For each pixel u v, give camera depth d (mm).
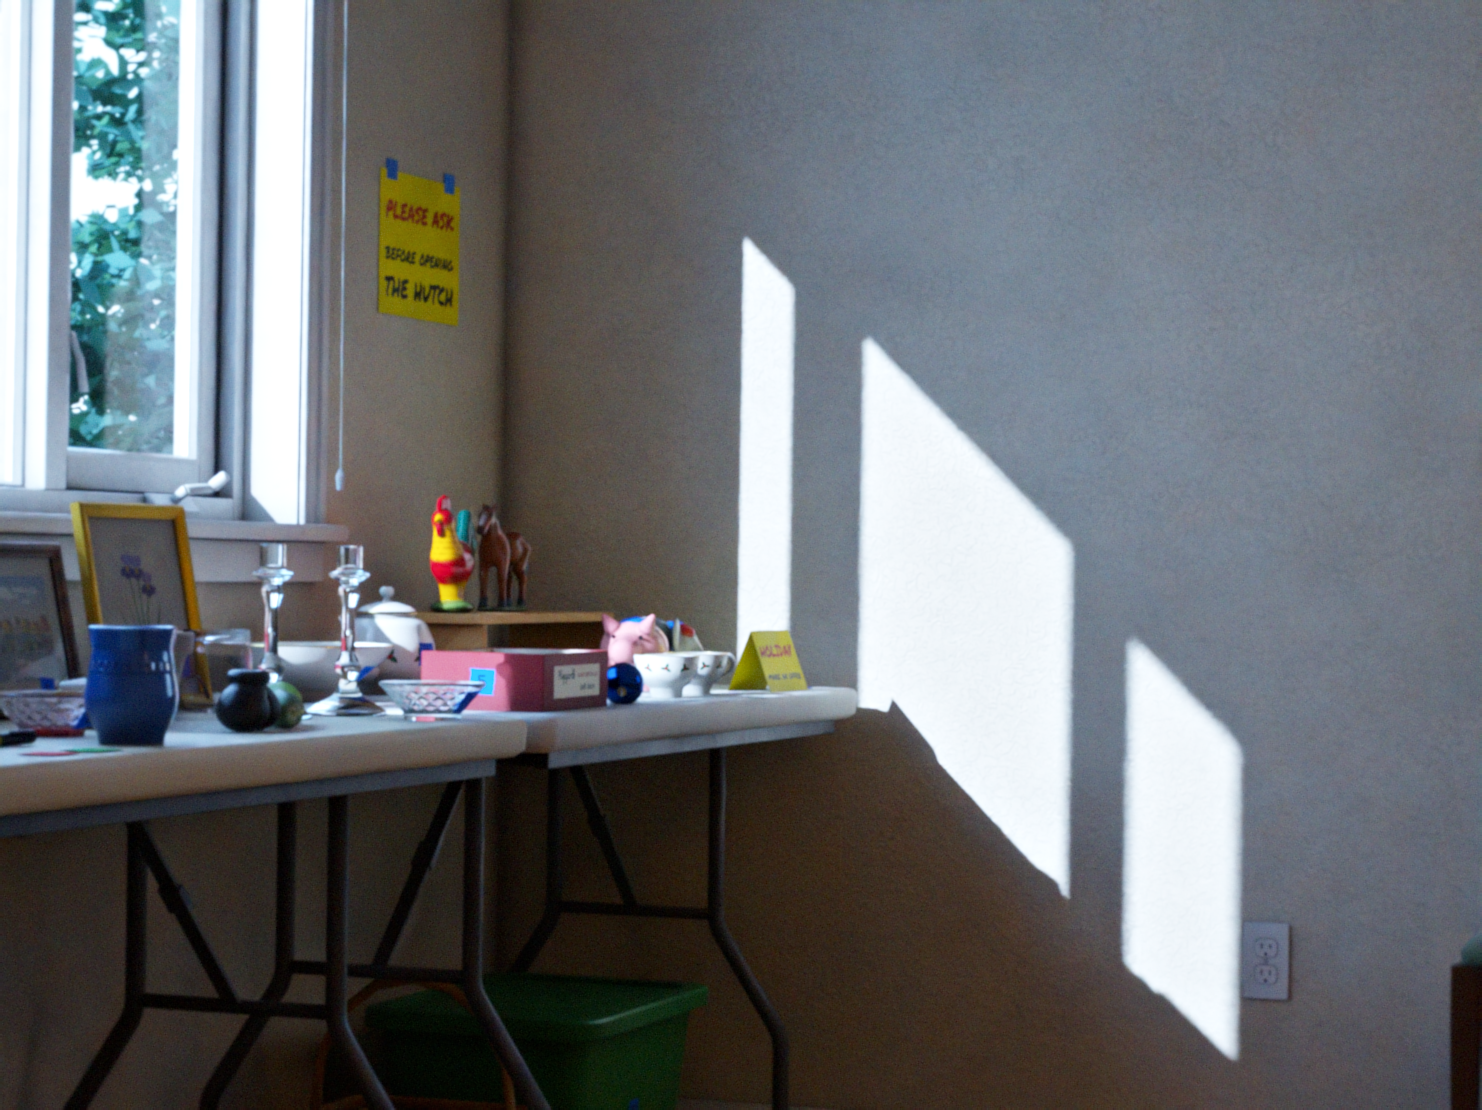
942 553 5192
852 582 5241
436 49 5185
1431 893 4932
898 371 5219
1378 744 4960
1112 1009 5093
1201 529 5053
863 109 5242
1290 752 5004
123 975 4340
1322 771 4988
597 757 4246
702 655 4766
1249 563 5028
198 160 4738
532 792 5423
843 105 5253
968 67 5184
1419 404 4944
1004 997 5151
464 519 4925
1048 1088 5126
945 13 5198
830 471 5255
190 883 4501
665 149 5355
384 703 4340
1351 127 4982
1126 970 5087
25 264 4315
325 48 4809
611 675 4414
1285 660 5008
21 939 4112
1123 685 5092
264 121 4794
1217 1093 5037
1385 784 4956
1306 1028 4993
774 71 5293
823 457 5259
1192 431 5059
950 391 5189
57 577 3906
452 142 5244
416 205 5122
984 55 5176
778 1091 5029
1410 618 4946
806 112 5274
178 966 4474
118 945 4328
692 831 5328
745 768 5299
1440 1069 4925
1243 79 5038
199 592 4514
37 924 4145
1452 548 4926
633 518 5368
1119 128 5102
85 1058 4255
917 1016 5199
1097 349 5111
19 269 4313
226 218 4785
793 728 4953
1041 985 5132
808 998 5260
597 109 5395
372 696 4563
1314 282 4998
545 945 5413
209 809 3311
